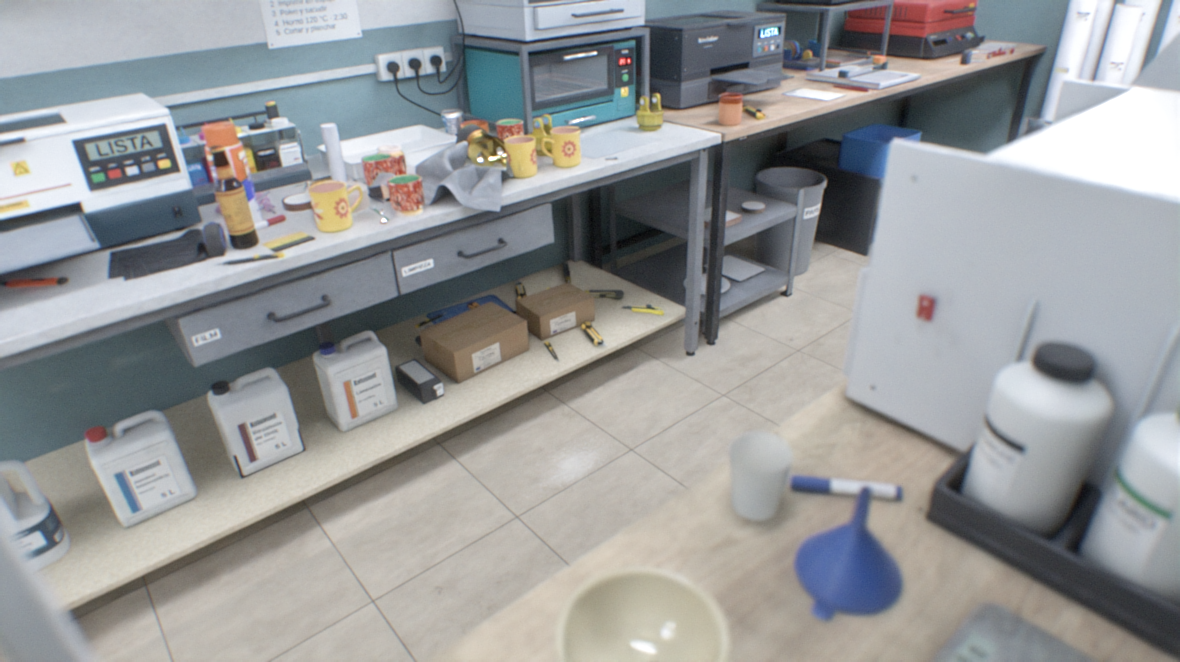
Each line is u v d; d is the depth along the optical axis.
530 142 1.922
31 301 1.384
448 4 2.388
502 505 2.053
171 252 1.560
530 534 1.949
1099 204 0.706
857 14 3.662
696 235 2.478
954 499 0.801
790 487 0.902
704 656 0.655
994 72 4.140
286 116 2.181
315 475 1.923
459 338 2.318
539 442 2.303
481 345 2.306
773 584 0.769
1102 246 0.717
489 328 2.370
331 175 1.873
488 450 2.276
